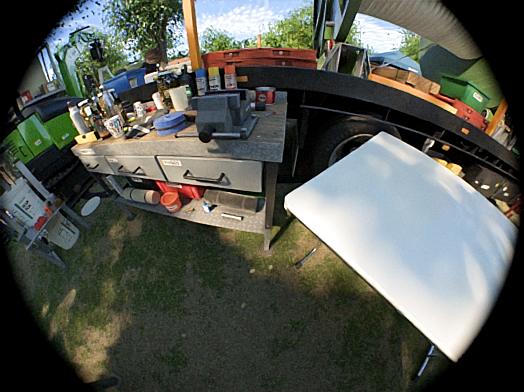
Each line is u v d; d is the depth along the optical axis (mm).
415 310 146
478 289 113
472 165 758
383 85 564
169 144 437
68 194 1120
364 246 252
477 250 176
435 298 146
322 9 1077
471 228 227
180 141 423
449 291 143
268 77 688
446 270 176
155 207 891
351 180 394
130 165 544
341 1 578
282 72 657
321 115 1135
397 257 225
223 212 870
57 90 855
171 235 1016
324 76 627
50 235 623
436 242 228
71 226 859
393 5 538
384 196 346
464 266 164
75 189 1213
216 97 294
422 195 343
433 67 1121
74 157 1122
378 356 411
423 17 477
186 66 915
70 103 420
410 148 586
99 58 2026
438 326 109
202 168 485
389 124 712
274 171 466
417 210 303
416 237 248
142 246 940
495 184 625
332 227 289
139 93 808
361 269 222
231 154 431
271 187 518
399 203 325
